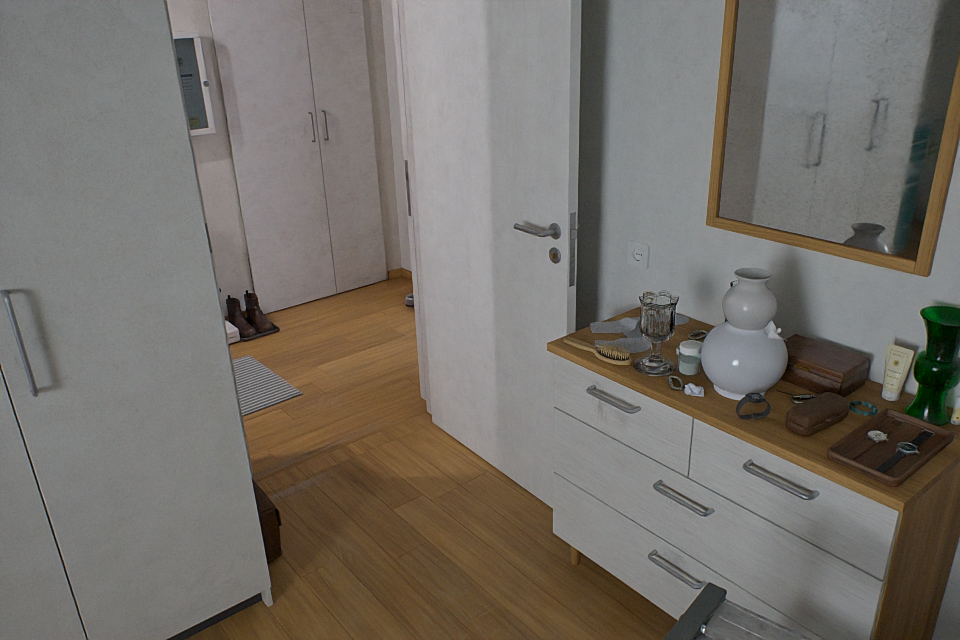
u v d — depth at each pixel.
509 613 2.311
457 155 2.650
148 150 1.738
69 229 1.684
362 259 4.883
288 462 3.105
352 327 4.355
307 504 2.843
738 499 1.810
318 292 4.751
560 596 2.369
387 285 4.969
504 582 2.433
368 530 2.693
